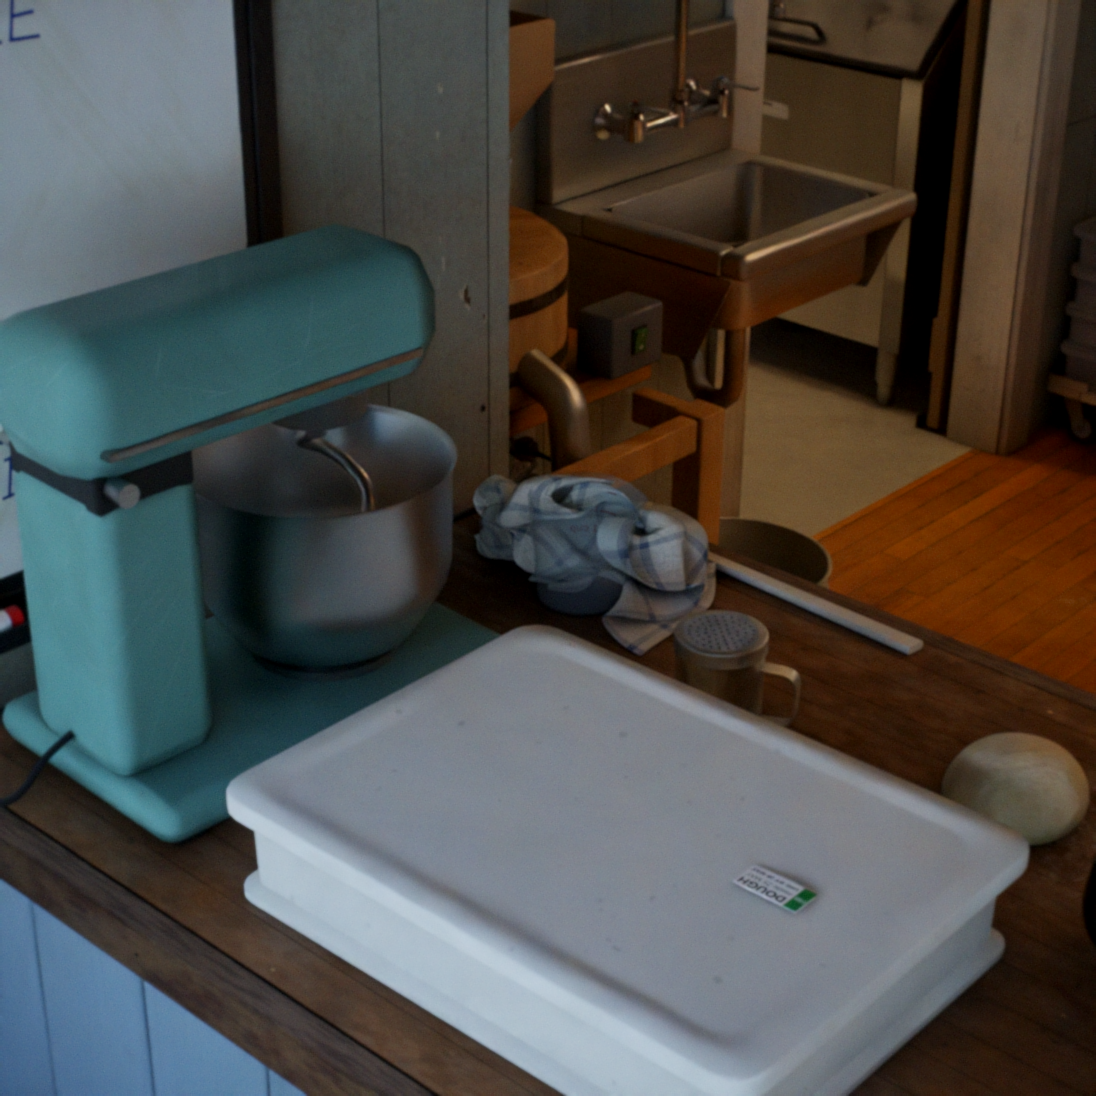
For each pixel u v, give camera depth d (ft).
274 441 5.721
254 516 5.104
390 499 5.789
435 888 4.392
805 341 16.345
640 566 6.140
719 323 9.650
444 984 4.463
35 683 5.932
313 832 4.574
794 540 11.269
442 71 6.375
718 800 4.710
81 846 5.019
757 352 16.124
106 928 4.824
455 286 6.722
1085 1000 4.531
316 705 5.363
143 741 5.018
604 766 4.833
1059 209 14.002
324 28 5.969
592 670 5.231
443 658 5.586
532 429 10.320
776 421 14.911
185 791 5.000
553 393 8.368
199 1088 4.982
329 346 5.001
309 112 6.027
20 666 5.872
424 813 4.654
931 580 12.720
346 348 5.043
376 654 5.434
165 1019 4.986
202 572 5.322
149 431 4.689
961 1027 4.448
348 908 4.612
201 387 4.756
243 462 5.688
